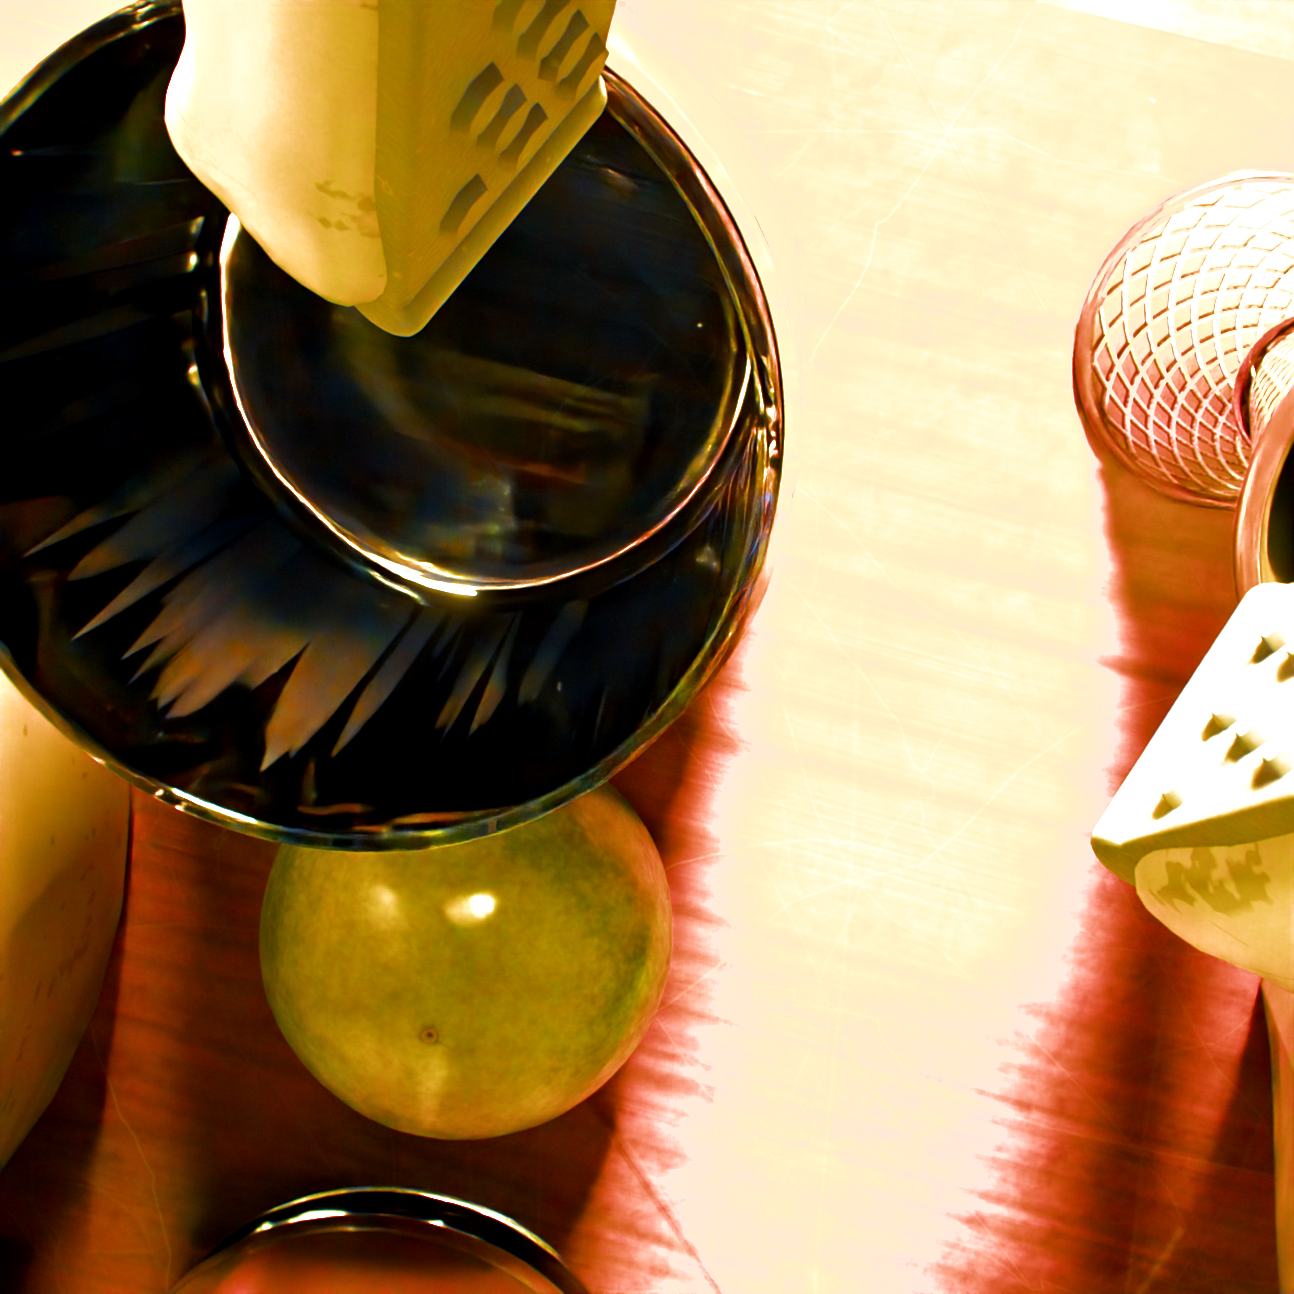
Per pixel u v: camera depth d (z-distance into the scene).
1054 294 0.264
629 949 0.253
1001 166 0.260
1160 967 0.293
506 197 0.085
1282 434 0.157
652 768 0.290
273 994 0.256
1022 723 0.283
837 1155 0.307
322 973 0.247
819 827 0.291
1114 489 0.272
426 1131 0.257
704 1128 0.308
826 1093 0.304
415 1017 0.242
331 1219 0.302
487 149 0.077
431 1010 0.242
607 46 0.178
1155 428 0.254
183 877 0.303
